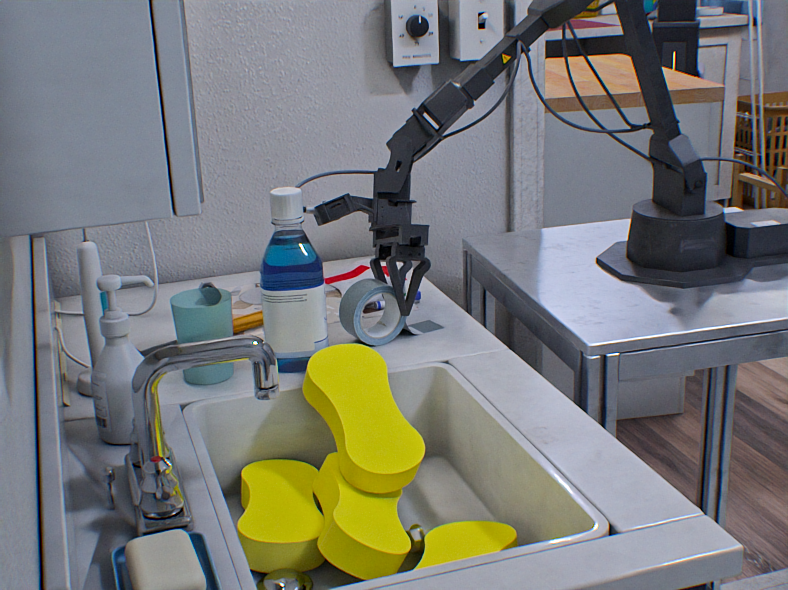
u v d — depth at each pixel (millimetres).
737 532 2455
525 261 1549
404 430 1166
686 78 2899
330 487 1146
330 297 1526
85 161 627
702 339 1276
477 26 1601
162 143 638
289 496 1173
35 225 630
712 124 2774
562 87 2842
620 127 2740
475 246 1631
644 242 1461
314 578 1093
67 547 762
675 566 874
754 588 2251
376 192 1353
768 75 5416
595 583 854
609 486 992
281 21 1559
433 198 1721
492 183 1745
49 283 1406
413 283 1327
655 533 914
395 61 1580
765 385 3200
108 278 1079
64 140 620
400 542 1081
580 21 4636
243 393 1227
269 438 1245
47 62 604
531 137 1723
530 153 1732
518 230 1766
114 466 1071
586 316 1328
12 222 625
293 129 1615
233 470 1243
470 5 1588
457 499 1230
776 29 5347
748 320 1291
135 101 625
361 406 1176
